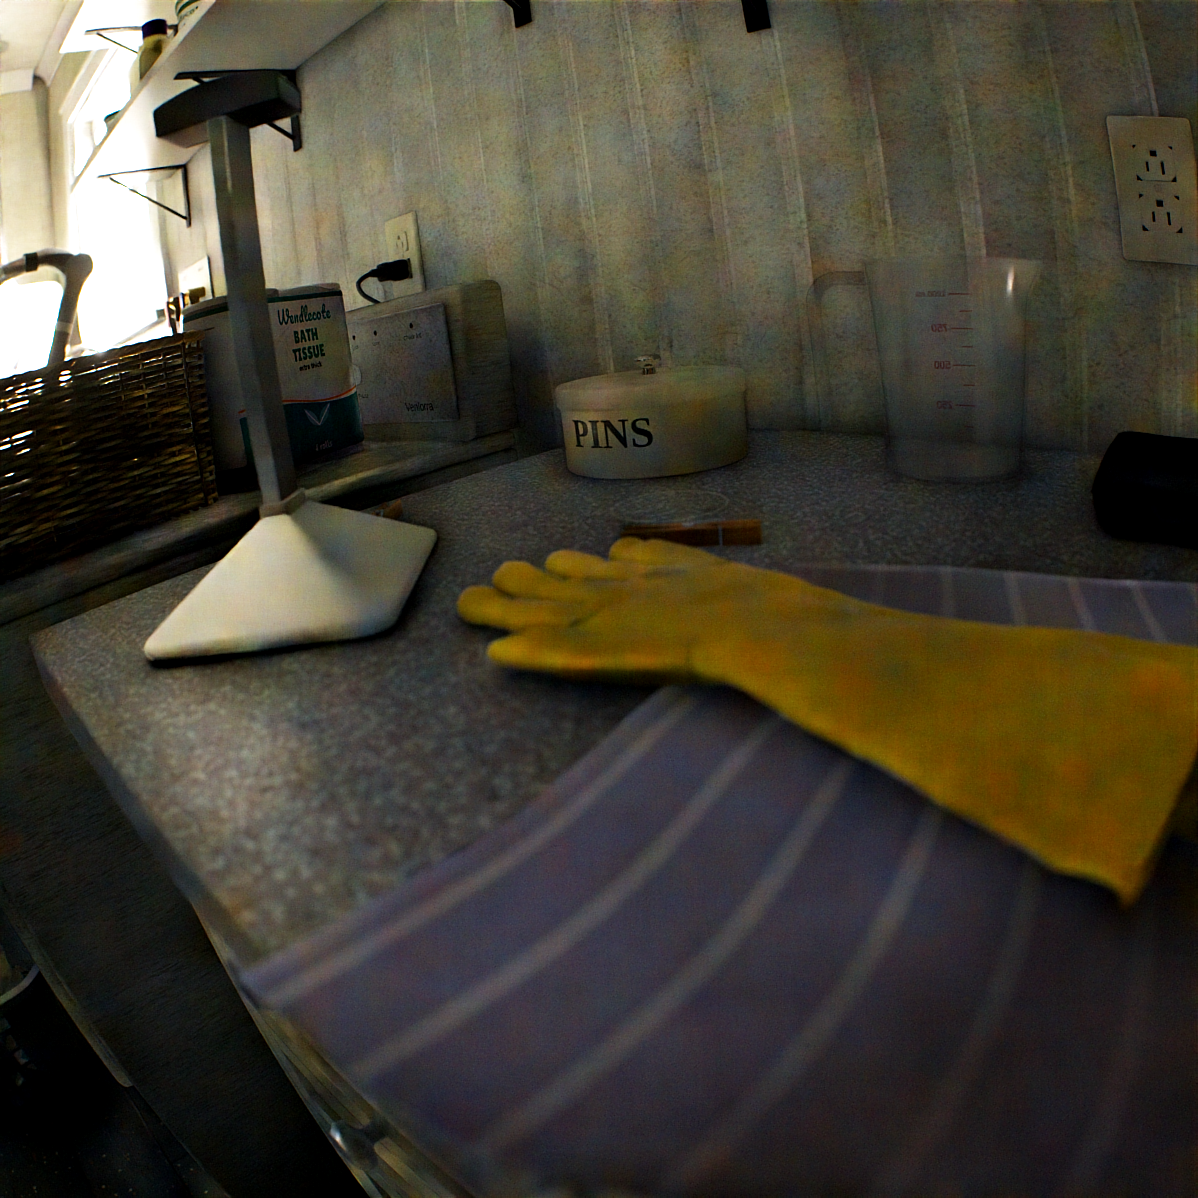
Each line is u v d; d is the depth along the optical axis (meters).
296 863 0.194
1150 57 0.364
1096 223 0.456
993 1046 0.111
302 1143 0.767
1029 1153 0.088
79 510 0.591
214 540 0.639
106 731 0.279
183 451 0.664
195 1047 0.659
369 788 0.227
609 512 0.495
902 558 0.355
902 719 0.197
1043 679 0.199
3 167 2.117
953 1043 0.115
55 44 1.890
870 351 0.632
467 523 0.515
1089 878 0.144
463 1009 0.142
